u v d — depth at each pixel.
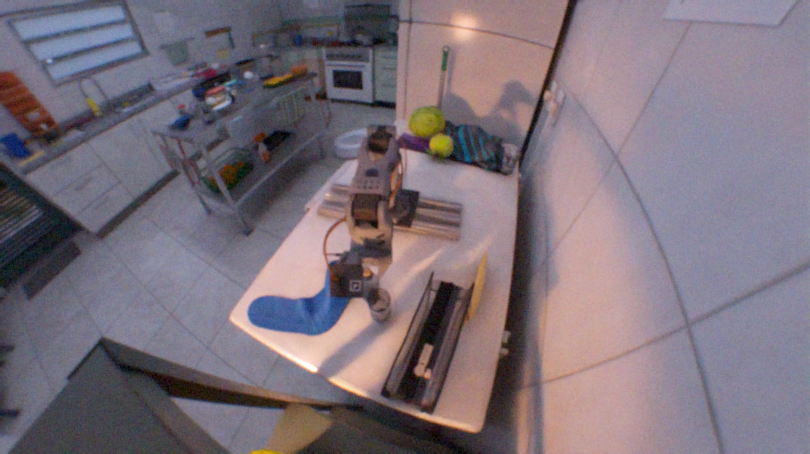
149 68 1.645
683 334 0.137
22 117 0.770
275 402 0.308
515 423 0.366
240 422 0.843
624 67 0.312
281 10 2.893
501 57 0.866
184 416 0.086
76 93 1.124
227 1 2.085
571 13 0.660
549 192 0.661
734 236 0.112
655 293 0.186
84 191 1.183
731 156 0.121
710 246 0.133
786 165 0.079
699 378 0.108
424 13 0.823
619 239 0.279
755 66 0.097
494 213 0.673
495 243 0.601
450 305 0.355
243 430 0.821
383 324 0.450
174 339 1.038
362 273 0.303
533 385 0.375
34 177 0.838
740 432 0.069
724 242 0.120
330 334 0.426
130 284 1.201
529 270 0.656
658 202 0.211
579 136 0.502
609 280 0.277
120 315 1.041
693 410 0.102
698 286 0.136
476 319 0.467
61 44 0.917
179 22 1.710
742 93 0.110
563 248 0.470
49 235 1.201
